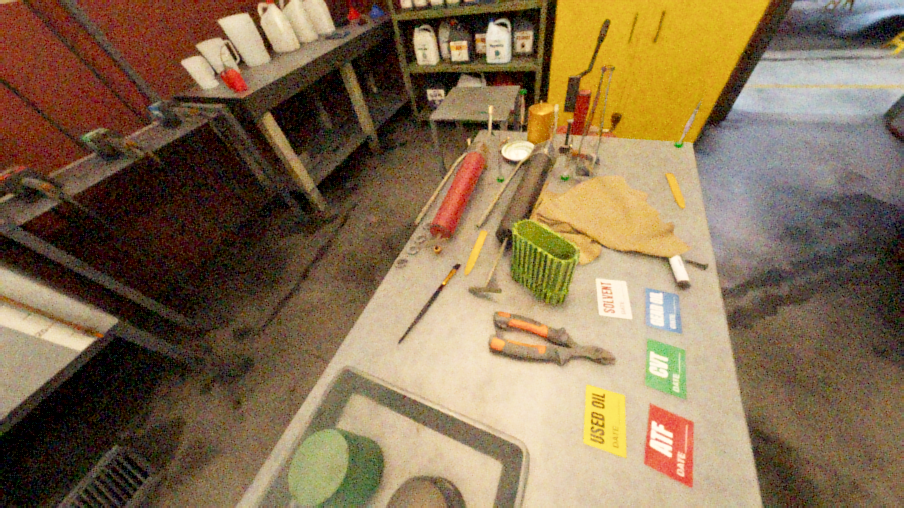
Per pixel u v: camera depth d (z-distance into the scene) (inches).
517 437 15.44
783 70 106.24
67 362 42.35
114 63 59.86
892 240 56.30
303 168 78.61
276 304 67.13
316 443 12.47
